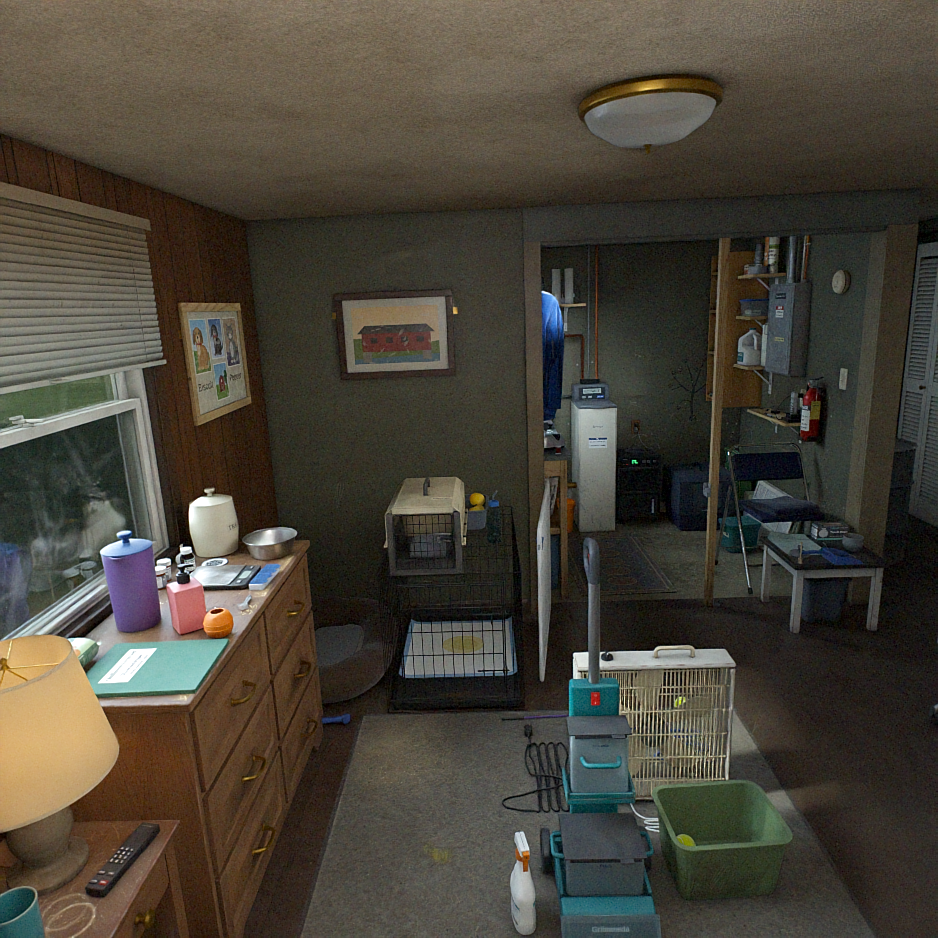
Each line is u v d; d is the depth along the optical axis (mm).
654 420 5240
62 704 1286
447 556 2827
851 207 3207
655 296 5022
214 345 2844
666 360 5130
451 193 2762
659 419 5237
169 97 1412
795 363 4128
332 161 2080
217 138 1754
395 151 1984
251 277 3357
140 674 1611
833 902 1887
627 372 5158
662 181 2693
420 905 1933
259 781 1945
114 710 1508
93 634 1853
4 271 1571
